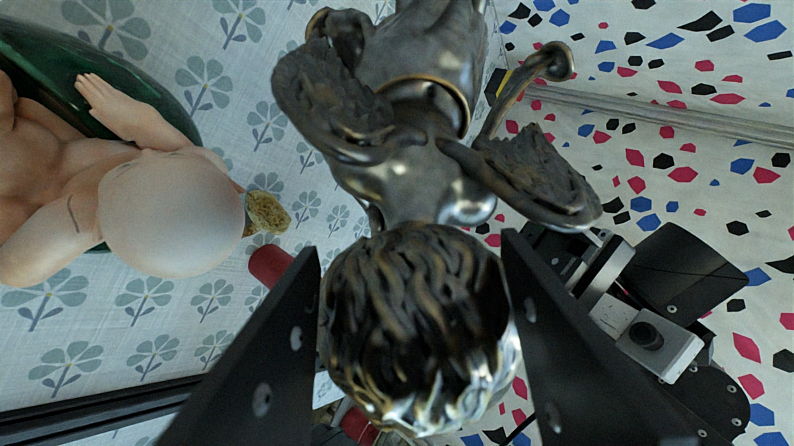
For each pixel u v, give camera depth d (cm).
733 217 63.6
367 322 9.5
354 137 9.6
